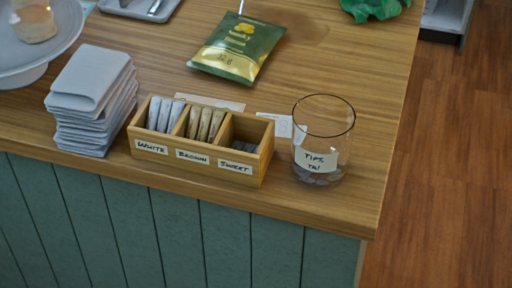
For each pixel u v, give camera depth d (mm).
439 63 2671
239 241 1157
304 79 1193
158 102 1042
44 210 1298
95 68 1045
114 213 1225
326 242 1077
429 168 2247
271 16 1343
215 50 1202
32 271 1504
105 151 1055
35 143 1079
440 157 2285
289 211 982
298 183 1008
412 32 1296
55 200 1259
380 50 1255
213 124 1018
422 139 2350
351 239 1050
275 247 1134
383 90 1168
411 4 1369
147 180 1045
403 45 1265
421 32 2761
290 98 1155
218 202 1024
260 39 1226
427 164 2261
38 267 1481
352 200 983
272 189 1000
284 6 1369
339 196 989
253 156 957
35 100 1157
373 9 1319
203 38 1289
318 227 987
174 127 1004
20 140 1085
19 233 1397
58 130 1044
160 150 1013
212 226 1151
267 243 1133
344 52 1251
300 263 1143
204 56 1198
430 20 2693
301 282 1184
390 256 1985
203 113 1025
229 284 1269
